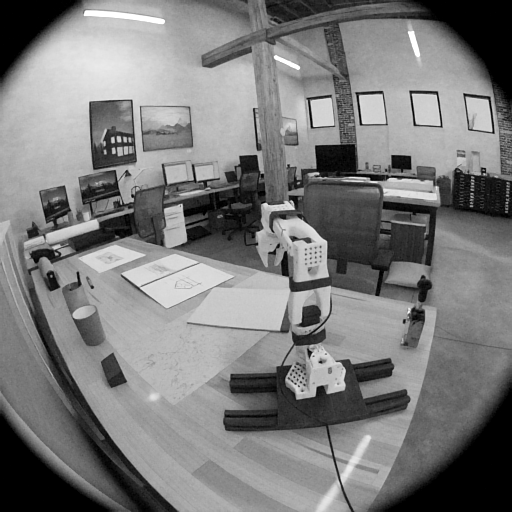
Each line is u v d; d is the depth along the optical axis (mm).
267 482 269
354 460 280
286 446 333
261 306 763
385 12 2185
